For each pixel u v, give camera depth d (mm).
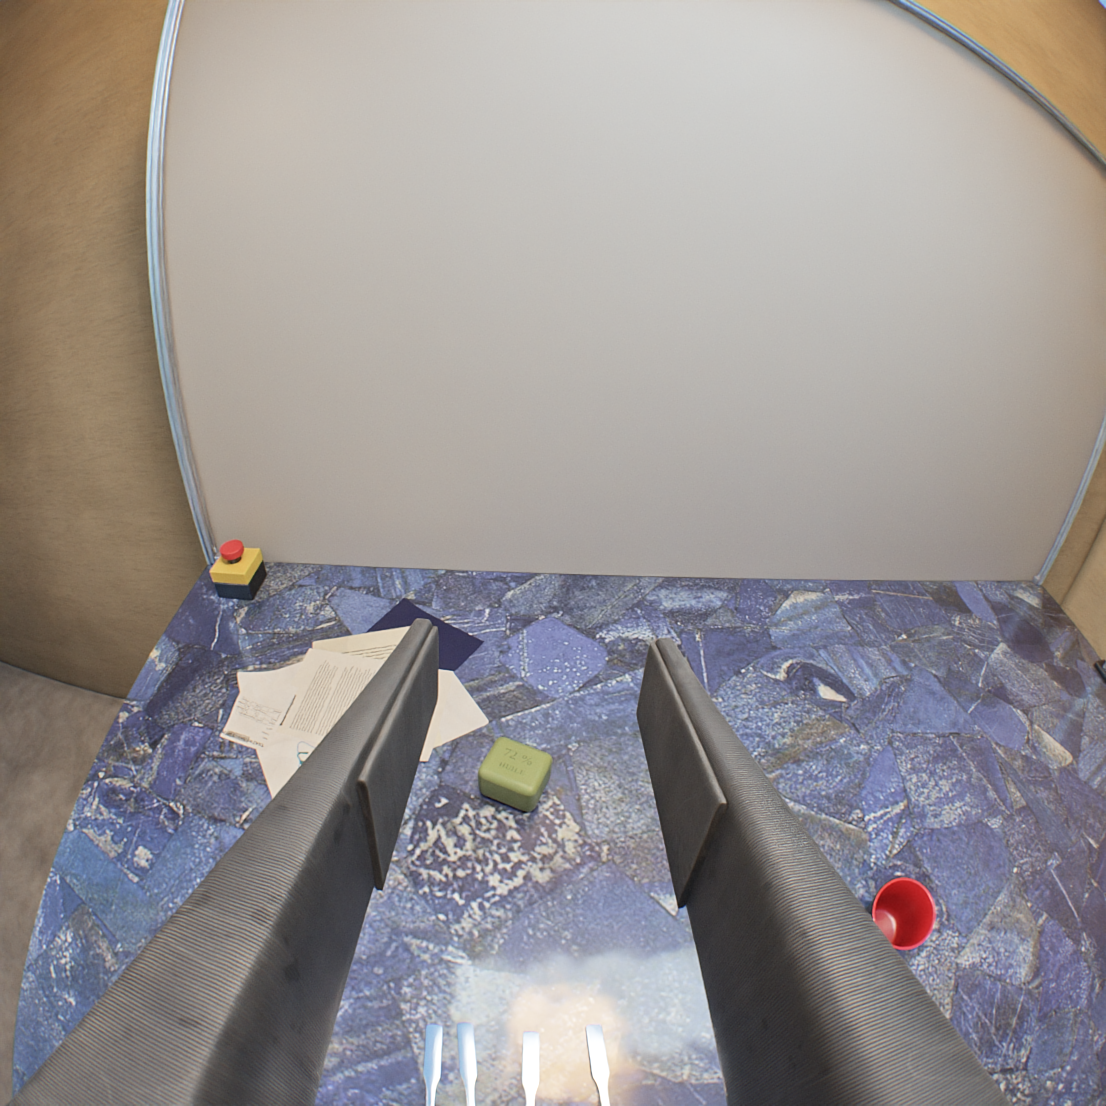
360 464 755
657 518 827
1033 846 414
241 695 595
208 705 585
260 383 671
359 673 666
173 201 497
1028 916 330
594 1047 309
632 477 785
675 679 80
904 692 680
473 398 708
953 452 765
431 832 496
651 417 732
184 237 532
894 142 477
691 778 61
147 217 487
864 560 894
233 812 471
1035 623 823
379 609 776
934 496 817
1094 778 472
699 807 56
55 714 1225
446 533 828
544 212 570
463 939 400
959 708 645
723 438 752
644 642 759
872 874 443
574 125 504
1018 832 441
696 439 752
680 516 826
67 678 1318
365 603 784
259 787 505
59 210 559
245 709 585
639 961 388
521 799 509
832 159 508
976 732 601
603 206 566
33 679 1307
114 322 725
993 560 917
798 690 688
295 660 673
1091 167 381
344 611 765
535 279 619
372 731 59
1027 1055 158
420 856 471
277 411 698
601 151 524
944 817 490
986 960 304
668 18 407
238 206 523
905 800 522
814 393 711
